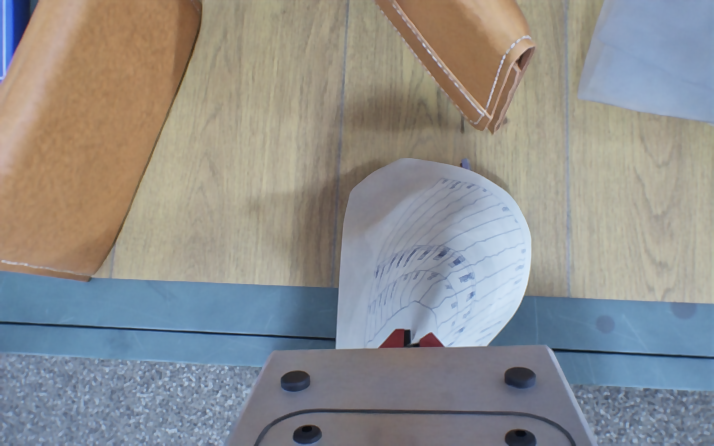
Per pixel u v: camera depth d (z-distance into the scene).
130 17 0.311
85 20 0.280
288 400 0.121
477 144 0.367
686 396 1.124
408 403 0.117
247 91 0.385
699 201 0.351
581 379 0.342
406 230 0.282
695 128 0.358
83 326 0.389
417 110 0.374
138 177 0.371
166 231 0.373
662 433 1.116
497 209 0.299
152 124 0.366
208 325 0.362
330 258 0.362
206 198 0.374
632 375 0.340
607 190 0.356
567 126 0.364
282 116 0.380
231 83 0.386
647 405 1.126
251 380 1.191
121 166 0.348
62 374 1.223
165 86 0.366
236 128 0.381
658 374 0.340
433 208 0.294
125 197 0.363
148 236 0.373
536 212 0.357
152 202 0.377
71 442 1.198
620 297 0.345
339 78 0.381
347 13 0.389
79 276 0.357
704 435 1.110
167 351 0.363
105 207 0.345
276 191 0.372
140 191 0.379
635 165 0.357
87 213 0.330
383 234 0.303
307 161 0.373
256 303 0.362
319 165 0.372
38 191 0.286
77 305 0.370
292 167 0.373
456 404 0.116
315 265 0.362
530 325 0.347
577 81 0.369
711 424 1.112
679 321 0.341
